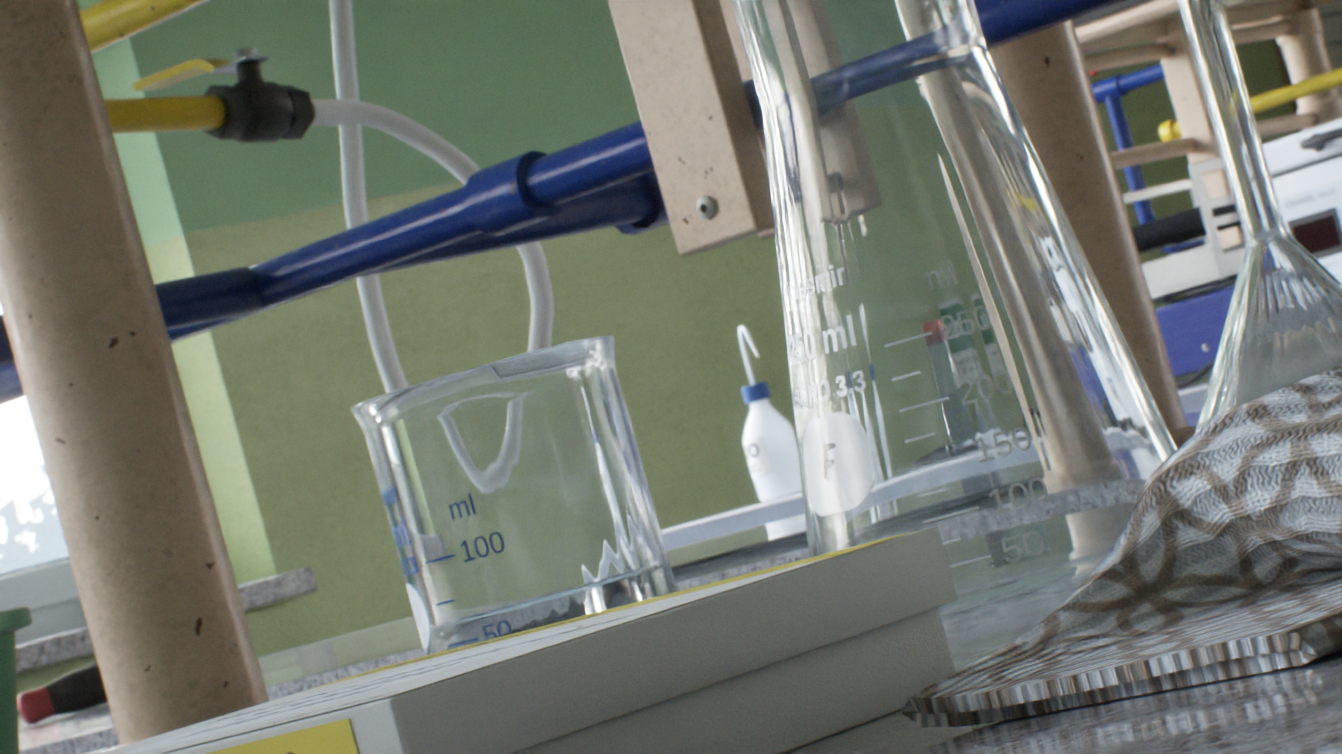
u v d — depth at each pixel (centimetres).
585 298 681.4
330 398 635.8
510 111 678.5
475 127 671.8
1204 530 55.7
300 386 631.9
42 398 139.2
